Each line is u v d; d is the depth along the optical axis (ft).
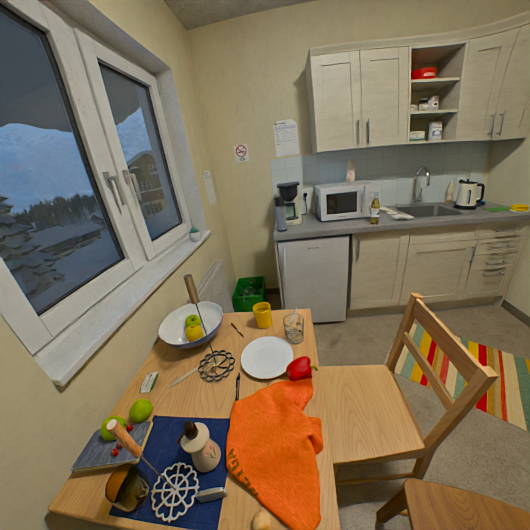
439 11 4.219
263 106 5.697
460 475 2.696
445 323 5.529
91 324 2.408
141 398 2.284
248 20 4.776
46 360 1.903
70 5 2.165
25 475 1.371
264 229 7.293
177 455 1.707
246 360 2.560
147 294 3.026
